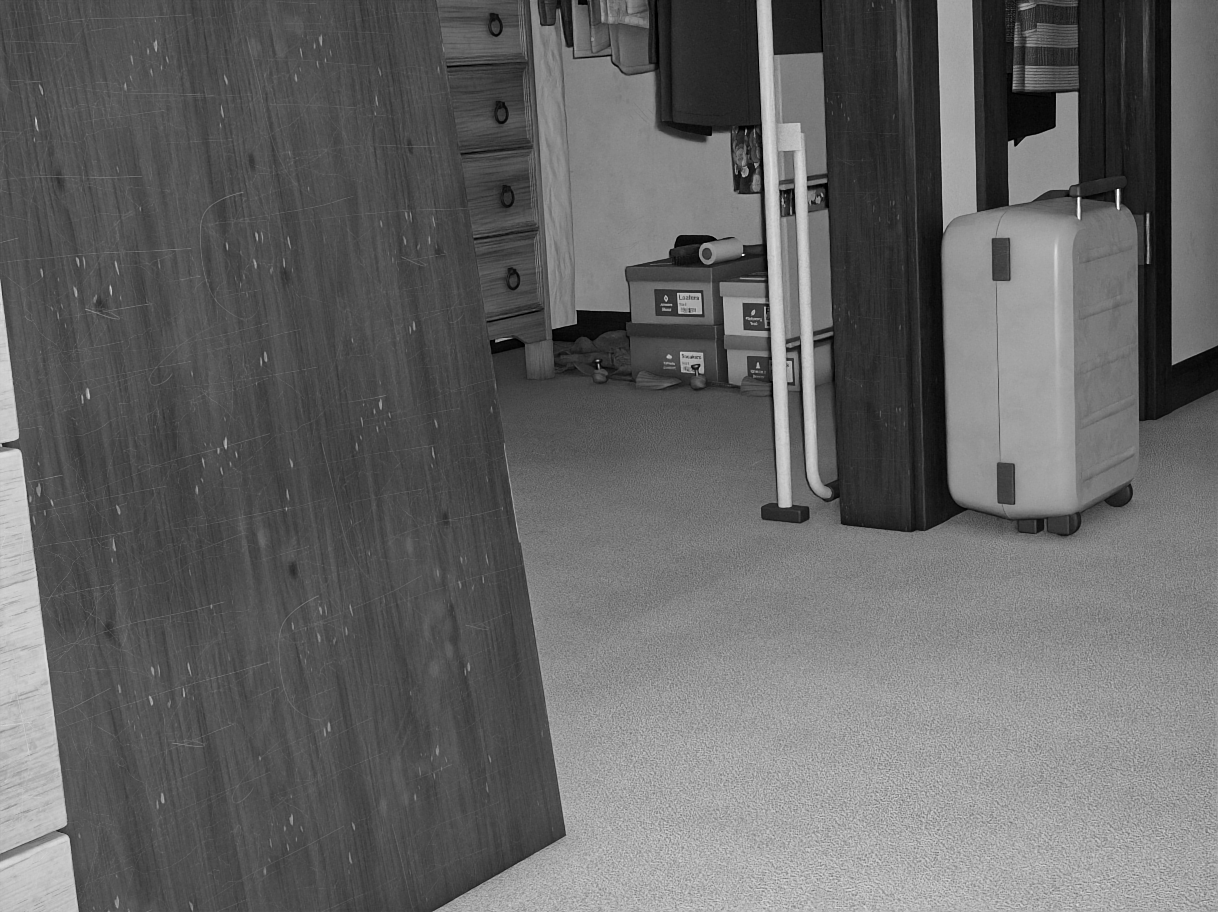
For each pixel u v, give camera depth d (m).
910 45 2.641
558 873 1.667
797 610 2.418
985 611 2.364
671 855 1.690
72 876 0.984
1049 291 2.602
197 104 1.424
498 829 1.664
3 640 0.939
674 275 4.130
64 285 1.325
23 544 0.944
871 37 2.658
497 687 1.670
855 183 2.718
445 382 1.630
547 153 4.583
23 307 1.298
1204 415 3.498
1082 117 3.437
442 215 1.634
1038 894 1.568
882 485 2.789
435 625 1.610
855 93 2.690
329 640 1.512
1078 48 3.678
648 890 1.621
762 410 3.818
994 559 2.602
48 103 1.319
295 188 1.500
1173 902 1.539
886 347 2.740
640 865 1.673
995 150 2.873
